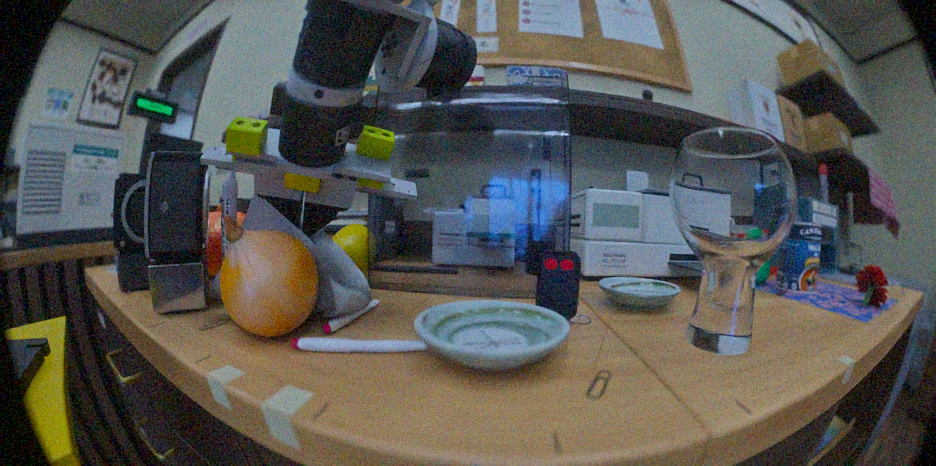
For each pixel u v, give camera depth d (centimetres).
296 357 13.9
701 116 45.8
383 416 10.1
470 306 21.2
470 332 18.7
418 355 16.5
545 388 13.0
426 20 14.1
